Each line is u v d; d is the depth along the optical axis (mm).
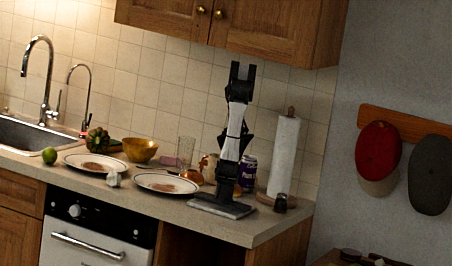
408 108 3787
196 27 3746
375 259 3789
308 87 3933
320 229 3980
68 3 4342
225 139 3653
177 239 3763
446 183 3646
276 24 3617
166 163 4115
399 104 3800
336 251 3896
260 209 3746
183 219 3518
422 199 3695
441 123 3724
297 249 3887
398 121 3789
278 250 3684
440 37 3711
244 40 3673
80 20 4325
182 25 3769
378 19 3801
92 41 4311
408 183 3727
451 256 3774
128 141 4146
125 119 4282
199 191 3832
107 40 4280
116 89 4286
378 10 3797
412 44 3757
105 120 4323
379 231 3881
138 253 3640
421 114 3769
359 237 3917
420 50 3747
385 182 3818
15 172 3841
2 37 4501
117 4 3873
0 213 3890
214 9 3709
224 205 3635
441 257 3791
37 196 3810
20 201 3846
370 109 3829
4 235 3899
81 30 4328
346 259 3785
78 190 3684
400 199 3835
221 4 3696
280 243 3688
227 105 4082
